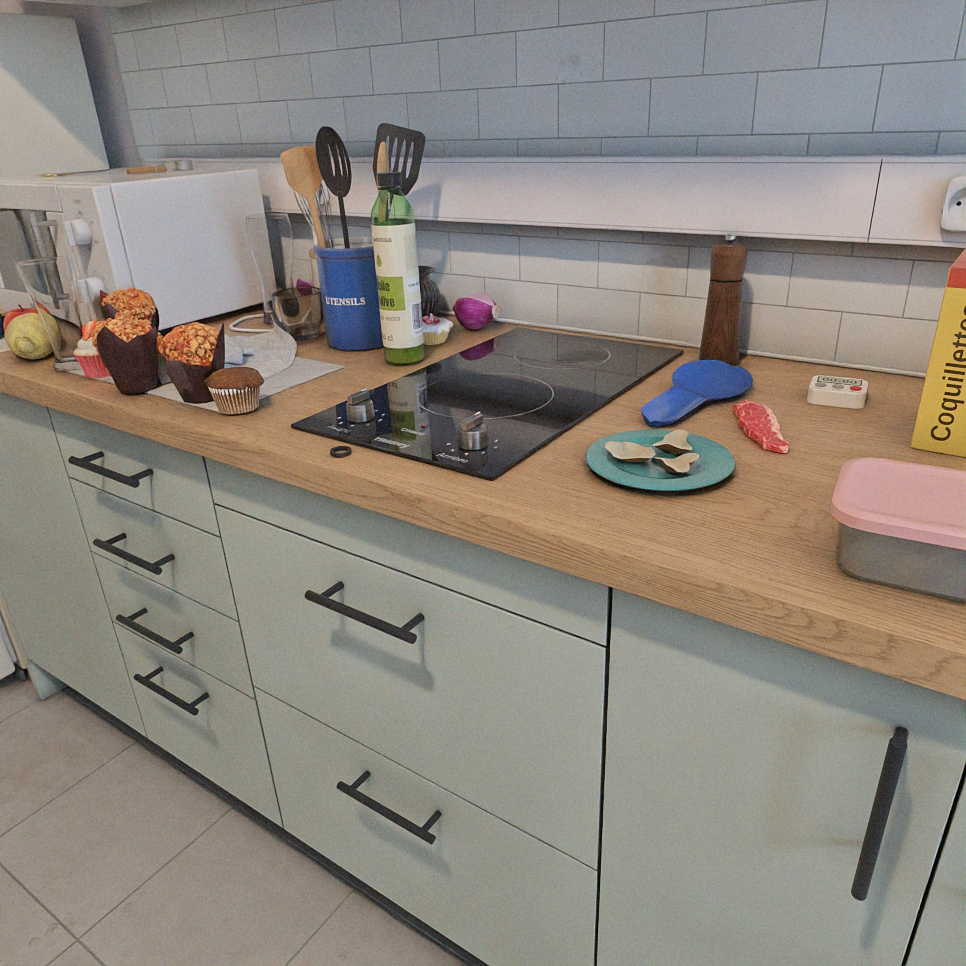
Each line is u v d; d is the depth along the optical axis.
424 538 0.835
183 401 1.045
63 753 1.699
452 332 1.329
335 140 1.098
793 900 0.731
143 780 1.620
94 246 1.278
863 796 0.643
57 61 1.669
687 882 0.805
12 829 1.519
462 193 1.274
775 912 0.750
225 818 1.524
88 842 1.485
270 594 1.063
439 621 0.875
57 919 1.344
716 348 1.088
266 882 1.392
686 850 0.788
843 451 0.823
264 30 1.444
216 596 1.154
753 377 1.054
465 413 0.953
